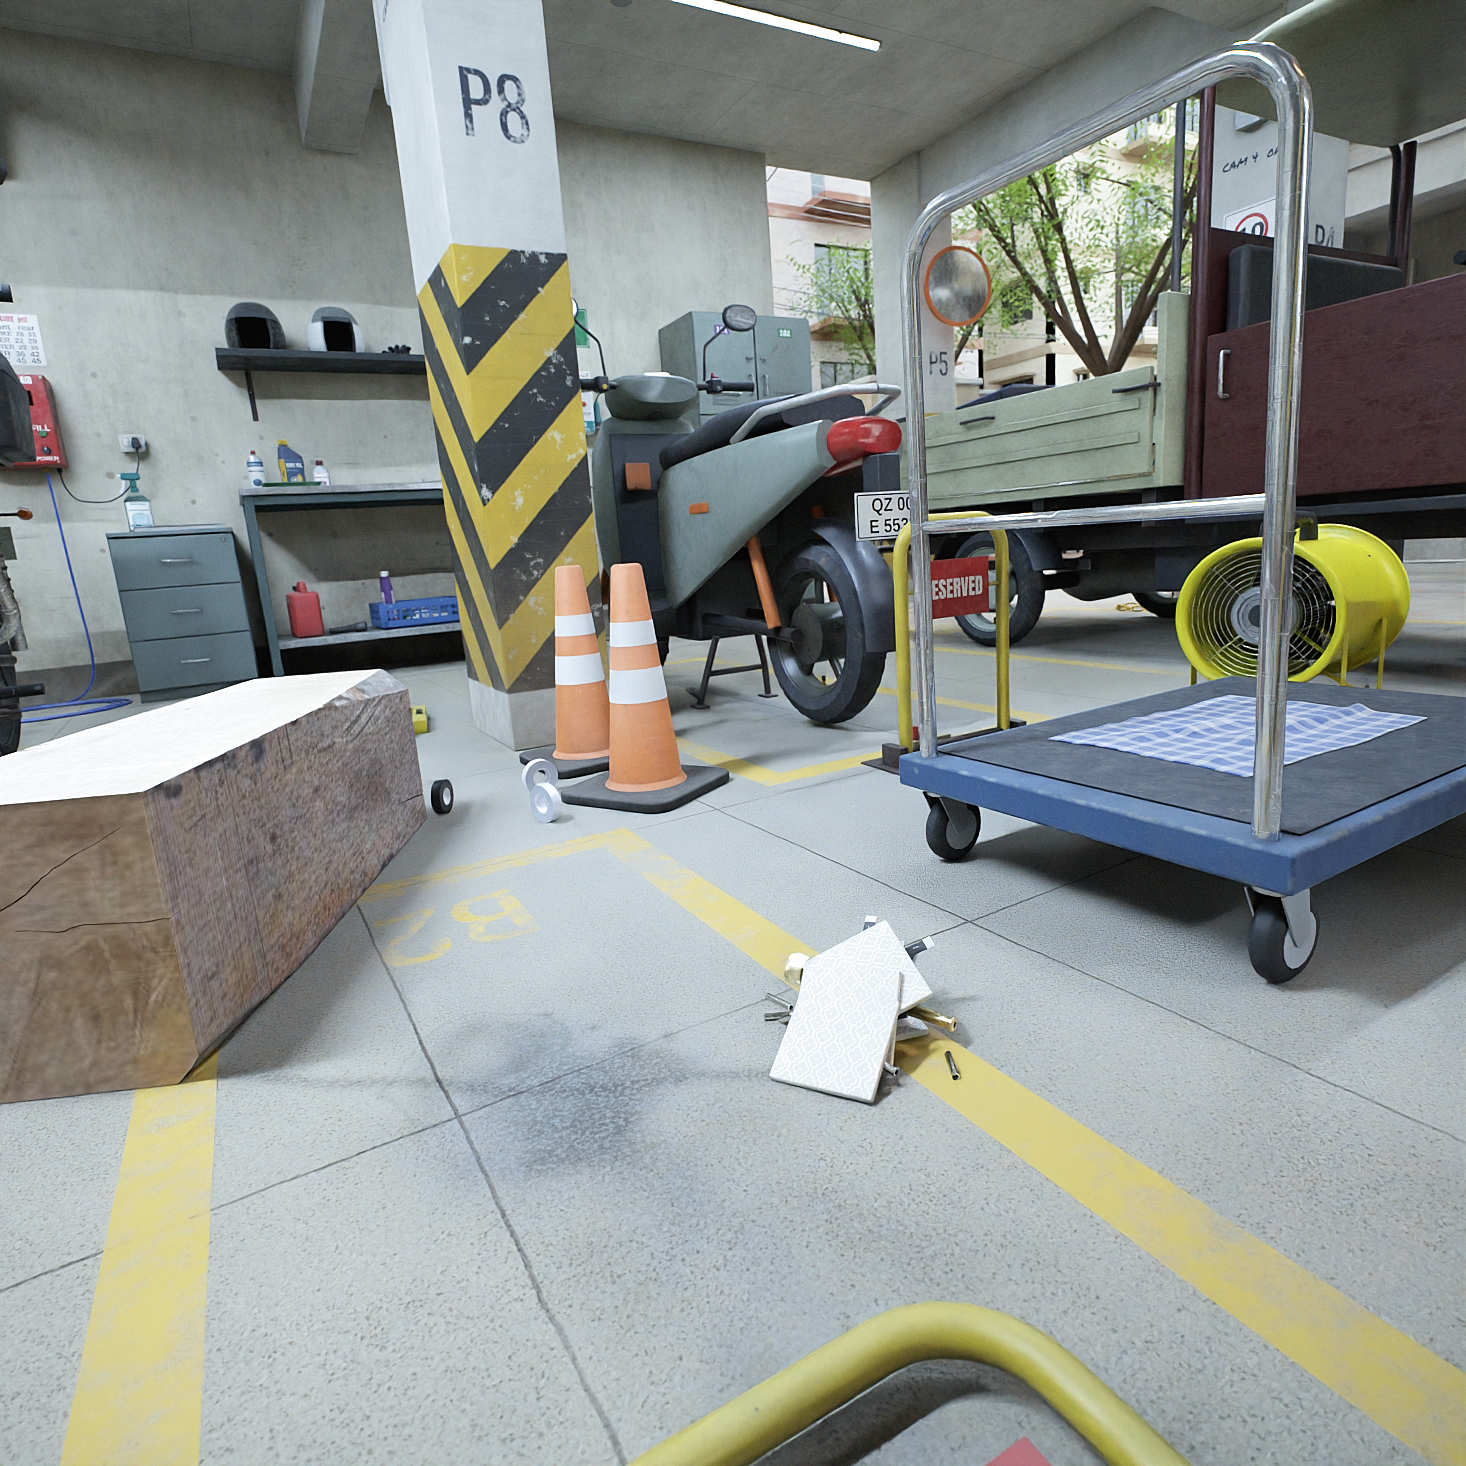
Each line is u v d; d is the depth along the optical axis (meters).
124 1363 0.562
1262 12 3.498
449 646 4.672
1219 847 0.879
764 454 2.037
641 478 2.906
